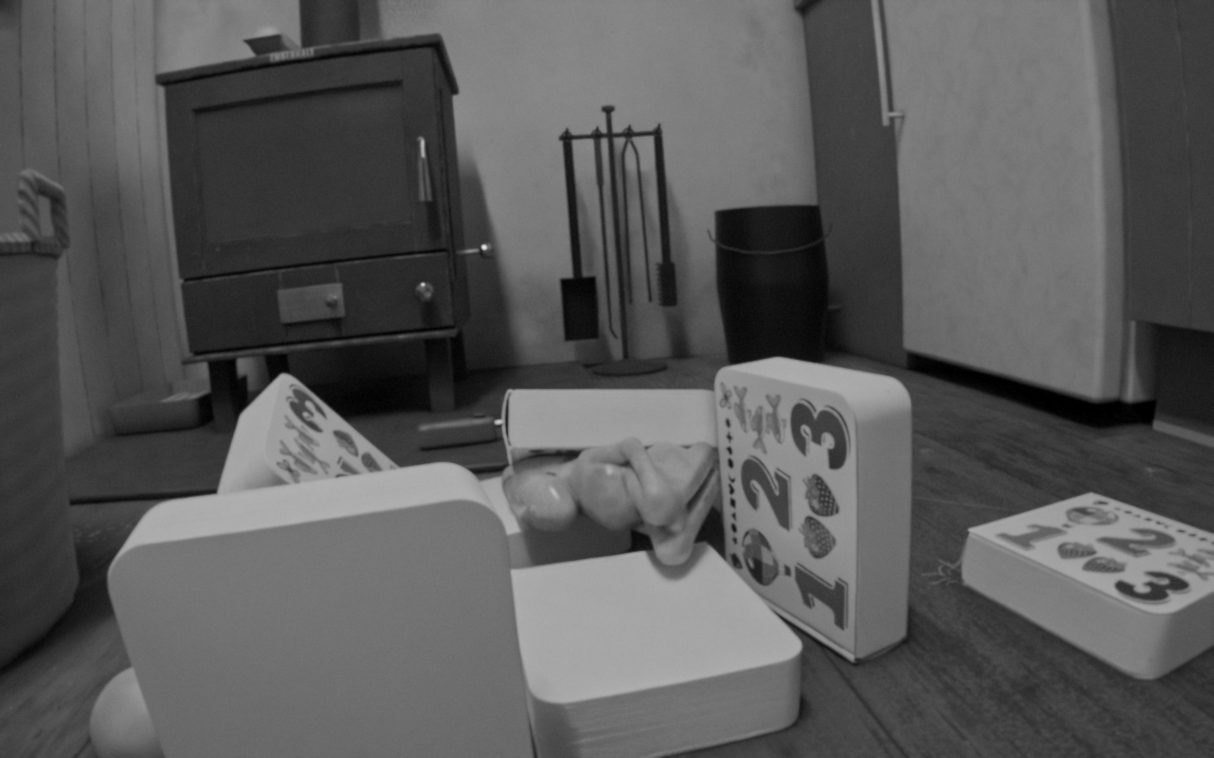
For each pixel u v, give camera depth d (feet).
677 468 1.662
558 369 5.425
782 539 1.591
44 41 3.503
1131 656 1.193
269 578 0.813
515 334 5.746
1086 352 2.820
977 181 3.477
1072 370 2.925
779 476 1.563
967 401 3.625
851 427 1.317
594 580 1.600
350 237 3.851
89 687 1.441
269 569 0.811
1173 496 2.038
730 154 5.638
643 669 1.226
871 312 5.048
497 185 5.516
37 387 1.645
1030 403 3.458
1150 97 2.338
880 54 4.012
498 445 3.319
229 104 3.650
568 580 1.609
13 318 1.516
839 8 4.805
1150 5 2.214
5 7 3.085
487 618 0.911
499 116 5.416
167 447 3.752
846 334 5.513
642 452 1.656
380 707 0.888
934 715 1.215
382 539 0.848
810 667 1.438
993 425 3.123
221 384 4.025
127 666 1.545
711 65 5.488
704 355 5.883
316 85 3.673
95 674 1.500
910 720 1.213
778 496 1.579
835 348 5.776
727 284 5.020
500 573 0.904
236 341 3.889
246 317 3.871
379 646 0.872
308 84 3.667
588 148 5.528
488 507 0.882
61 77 3.725
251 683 0.828
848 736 1.198
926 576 1.771
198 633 0.796
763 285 4.830
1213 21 1.939
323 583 0.835
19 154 3.354
